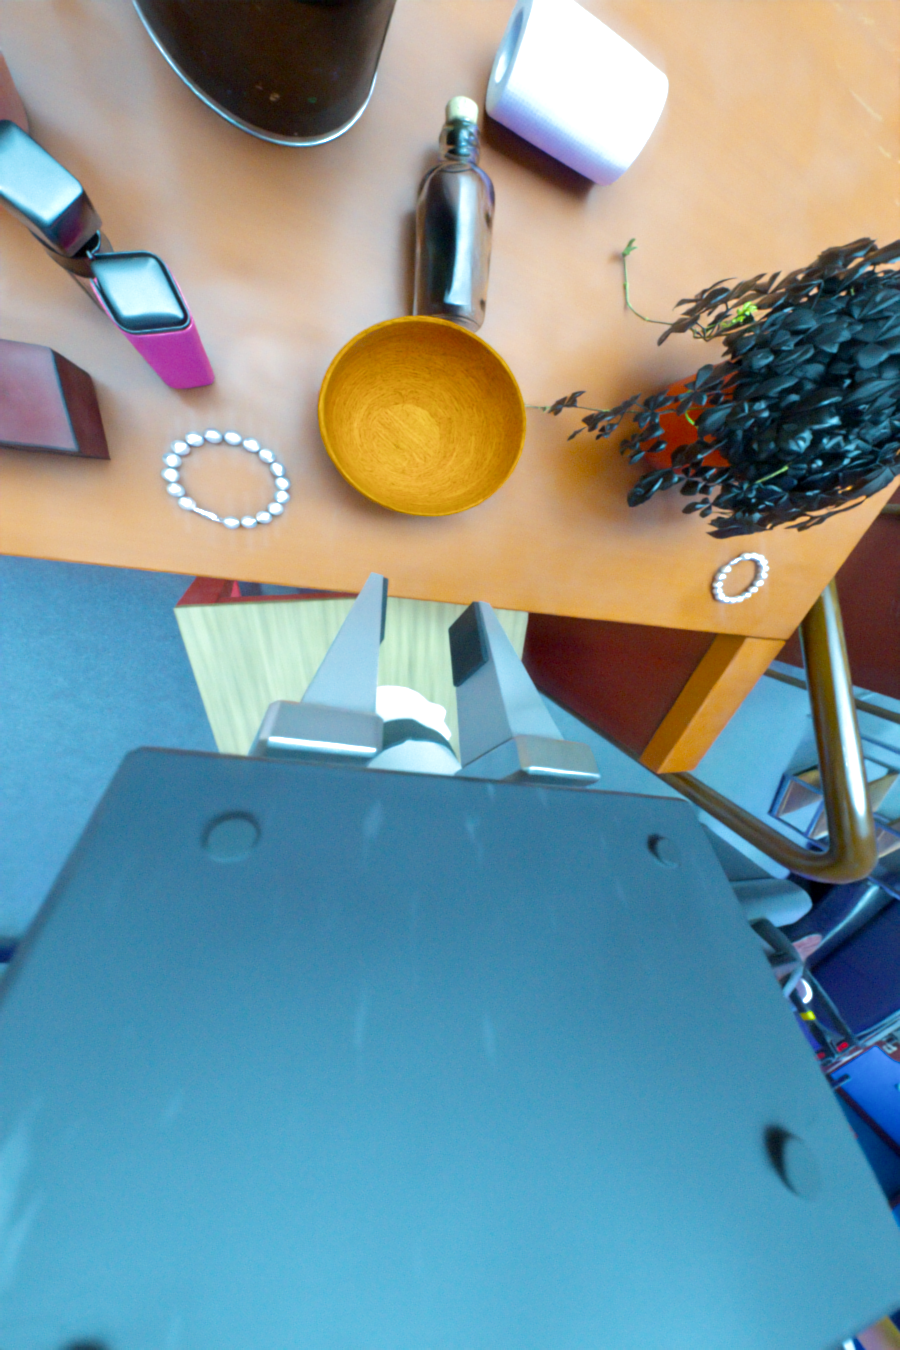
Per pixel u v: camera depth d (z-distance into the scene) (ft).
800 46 0.822
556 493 1.139
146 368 0.761
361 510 1.003
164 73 0.610
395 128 0.709
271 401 0.843
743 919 0.253
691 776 2.301
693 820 0.295
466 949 0.183
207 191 0.679
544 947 0.197
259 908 0.165
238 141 0.663
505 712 0.348
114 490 0.836
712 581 1.502
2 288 0.663
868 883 9.307
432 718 1.922
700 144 0.851
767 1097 0.189
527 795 0.254
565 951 0.199
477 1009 0.170
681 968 0.216
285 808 0.194
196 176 0.668
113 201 0.654
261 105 0.611
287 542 0.987
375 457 0.921
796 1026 0.219
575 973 0.194
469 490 0.948
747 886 5.950
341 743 0.253
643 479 0.896
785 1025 0.217
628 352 1.012
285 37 0.518
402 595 1.148
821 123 0.898
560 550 1.235
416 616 1.850
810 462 0.750
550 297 0.903
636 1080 0.174
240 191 0.690
